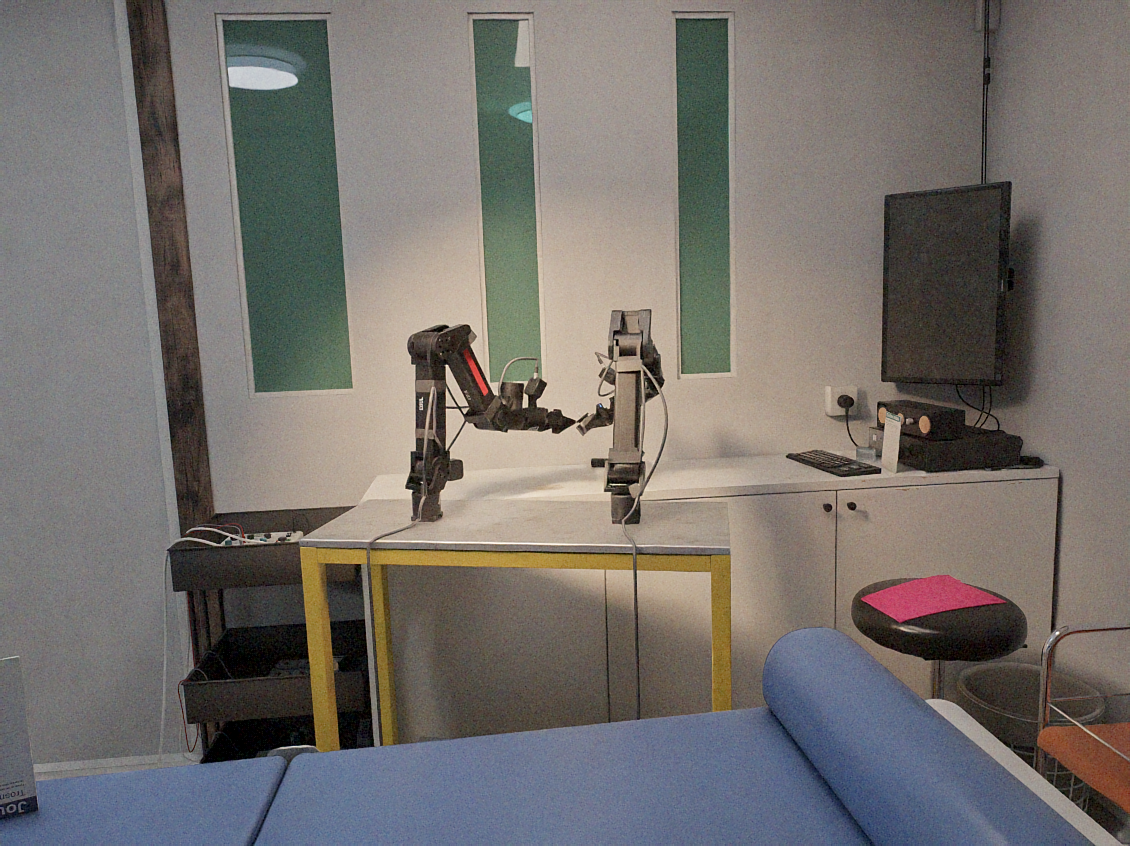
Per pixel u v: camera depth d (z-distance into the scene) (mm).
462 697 2074
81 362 2246
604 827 994
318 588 1646
